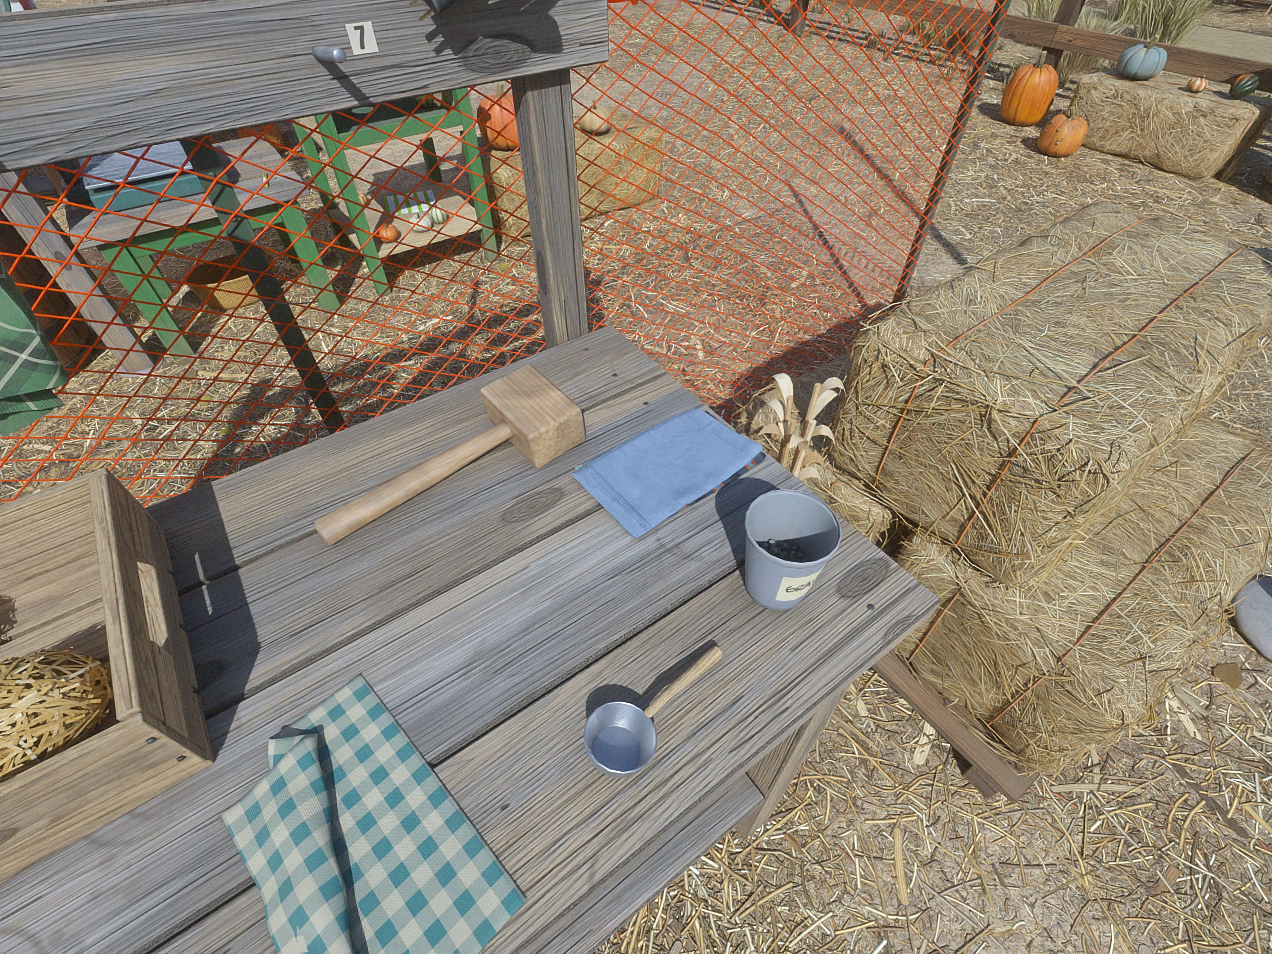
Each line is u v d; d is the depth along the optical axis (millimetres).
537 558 628
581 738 504
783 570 518
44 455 1909
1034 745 1107
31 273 1985
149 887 432
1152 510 1213
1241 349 1034
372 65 542
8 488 1814
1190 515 1214
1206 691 1386
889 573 616
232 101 500
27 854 426
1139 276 1144
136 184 1980
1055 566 1115
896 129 3992
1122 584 1088
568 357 868
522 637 566
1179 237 1248
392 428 765
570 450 738
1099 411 885
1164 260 1181
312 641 564
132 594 498
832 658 552
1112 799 1231
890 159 3628
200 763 474
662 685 535
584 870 440
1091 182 3392
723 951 1064
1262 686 1394
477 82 600
